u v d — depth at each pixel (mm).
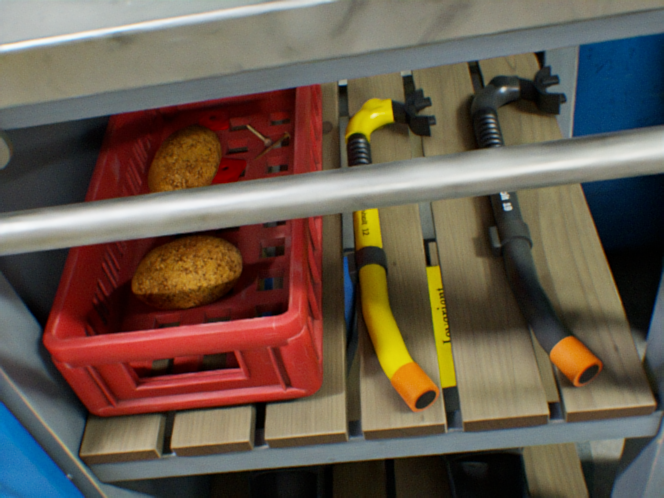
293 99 925
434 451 649
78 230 334
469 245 733
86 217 334
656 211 1256
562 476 937
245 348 584
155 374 693
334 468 996
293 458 658
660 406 607
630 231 1290
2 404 580
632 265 1315
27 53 312
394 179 316
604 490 1061
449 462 908
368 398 637
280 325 564
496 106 840
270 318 569
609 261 1329
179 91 379
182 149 797
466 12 298
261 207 324
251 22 301
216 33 305
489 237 722
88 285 667
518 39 358
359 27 303
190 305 696
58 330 603
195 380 620
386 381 646
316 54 312
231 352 679
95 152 800
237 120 922
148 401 644
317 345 653
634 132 308
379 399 635
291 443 633
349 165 810
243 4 299
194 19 301
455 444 640
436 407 621
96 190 710
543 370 1041
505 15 299
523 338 651
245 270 745
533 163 309
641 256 1325
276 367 603
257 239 771
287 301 708
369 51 311
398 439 634
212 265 686
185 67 316
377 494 962
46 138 694
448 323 676
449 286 703
